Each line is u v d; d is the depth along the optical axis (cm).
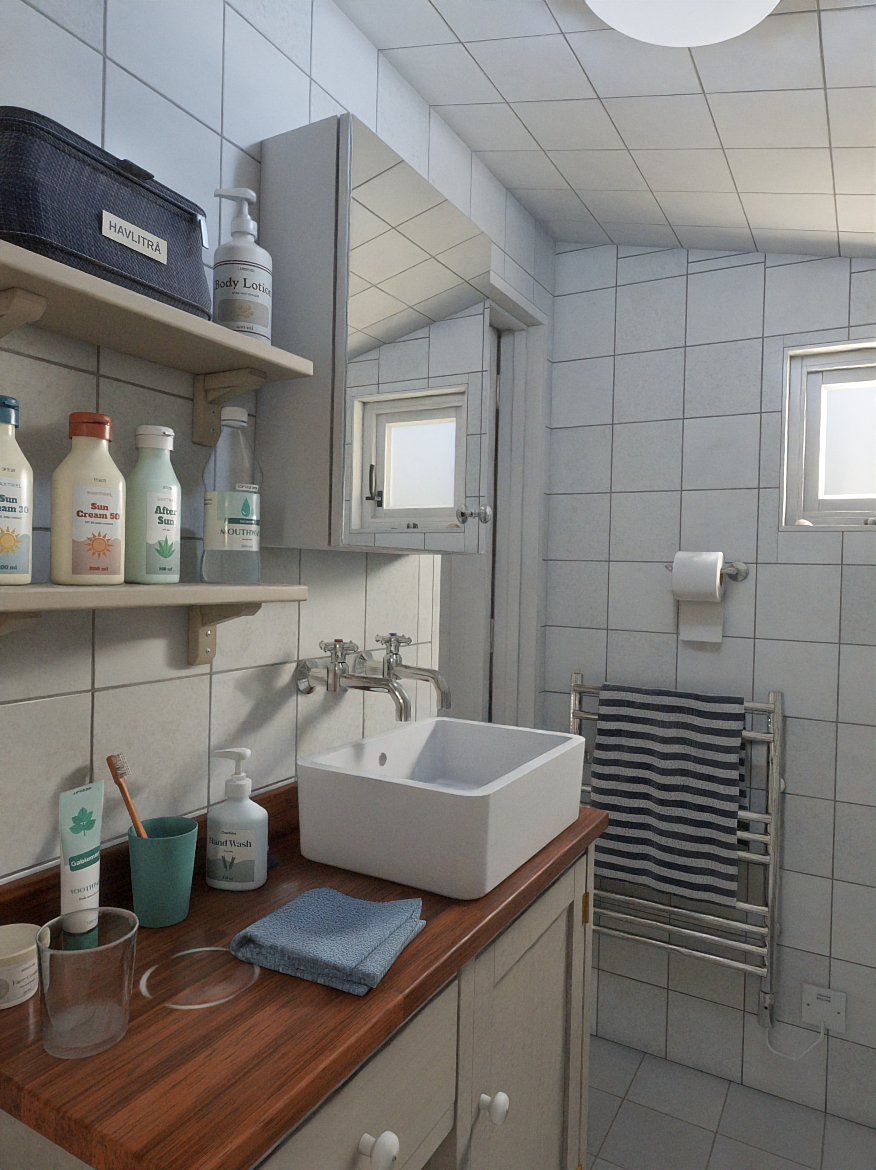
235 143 100.9
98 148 69.4
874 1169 154.0
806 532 171.9
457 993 84.6
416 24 118.8
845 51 101.9
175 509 84.4
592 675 196.6
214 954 76.7
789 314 173.7
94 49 82.7
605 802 183.8
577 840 112.4
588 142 143.6
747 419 178.1
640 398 190.6
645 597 189.9
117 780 84.3
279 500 103.1
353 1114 67.6
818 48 102.6
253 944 75.8
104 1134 52.3
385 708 136.0
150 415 90.2
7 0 74.2
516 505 198.5
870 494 173.6
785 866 173.9
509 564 199.4
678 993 185.7
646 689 180.2
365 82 125.8
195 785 97.7
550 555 202.3
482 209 164.1
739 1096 174.6
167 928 81.9
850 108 114.2
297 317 101.6
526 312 187.5
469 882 89.8
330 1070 60.7
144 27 88.0
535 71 124.0
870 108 113.0
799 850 172.5
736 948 170.2
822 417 177.9
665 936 187.2
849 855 167.5
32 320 69.1
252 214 103.9
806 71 108.0
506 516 201.2
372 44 127.2
